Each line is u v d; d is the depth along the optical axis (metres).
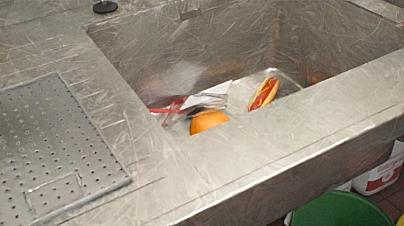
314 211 1.366
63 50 0.818
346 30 0.943
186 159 0.574
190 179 0.546
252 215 0.785
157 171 0.560
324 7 0.977
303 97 0.664
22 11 0.907
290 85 1.168
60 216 0.510
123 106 0.672
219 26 1.070
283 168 0.546
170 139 0.606
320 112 0.634
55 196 0.531
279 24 1.140
